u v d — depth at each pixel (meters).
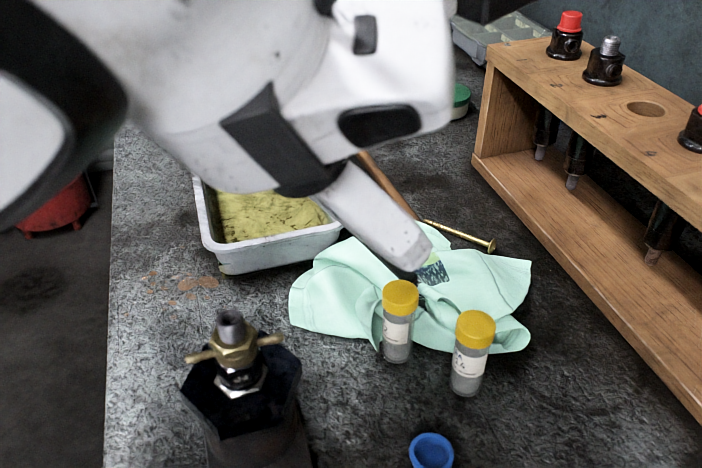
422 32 0.217
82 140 0.173
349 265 0.455
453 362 0.373
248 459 0.328
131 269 0.484
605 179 0.585
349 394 0.386
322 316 0.428
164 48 0.176
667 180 0.353
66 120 0.165
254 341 0.303
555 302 0.451
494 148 0.589
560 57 0.496
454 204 0.553
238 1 0.180
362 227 0.275
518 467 0.345
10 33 0.147
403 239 0.274
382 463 0.347
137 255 0.498
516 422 0.368
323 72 0.213
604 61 0.447
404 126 0.218
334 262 0.479
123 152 0.633
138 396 0.385
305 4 0.206
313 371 0.401
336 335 0.420
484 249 0.501
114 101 0.176
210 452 0.345
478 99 0.729
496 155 0.596
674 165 0.366
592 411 0.374
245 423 0.302
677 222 0.414
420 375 0.397
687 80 0.700
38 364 1.520
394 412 0.375
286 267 0.485
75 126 0.168
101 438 1.350
